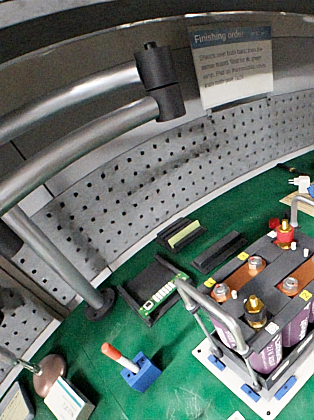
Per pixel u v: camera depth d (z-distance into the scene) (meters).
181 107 0.191
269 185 0.682
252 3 0.197
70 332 0.496
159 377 0.453
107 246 0.509
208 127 0.471
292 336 0.380
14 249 0.159
